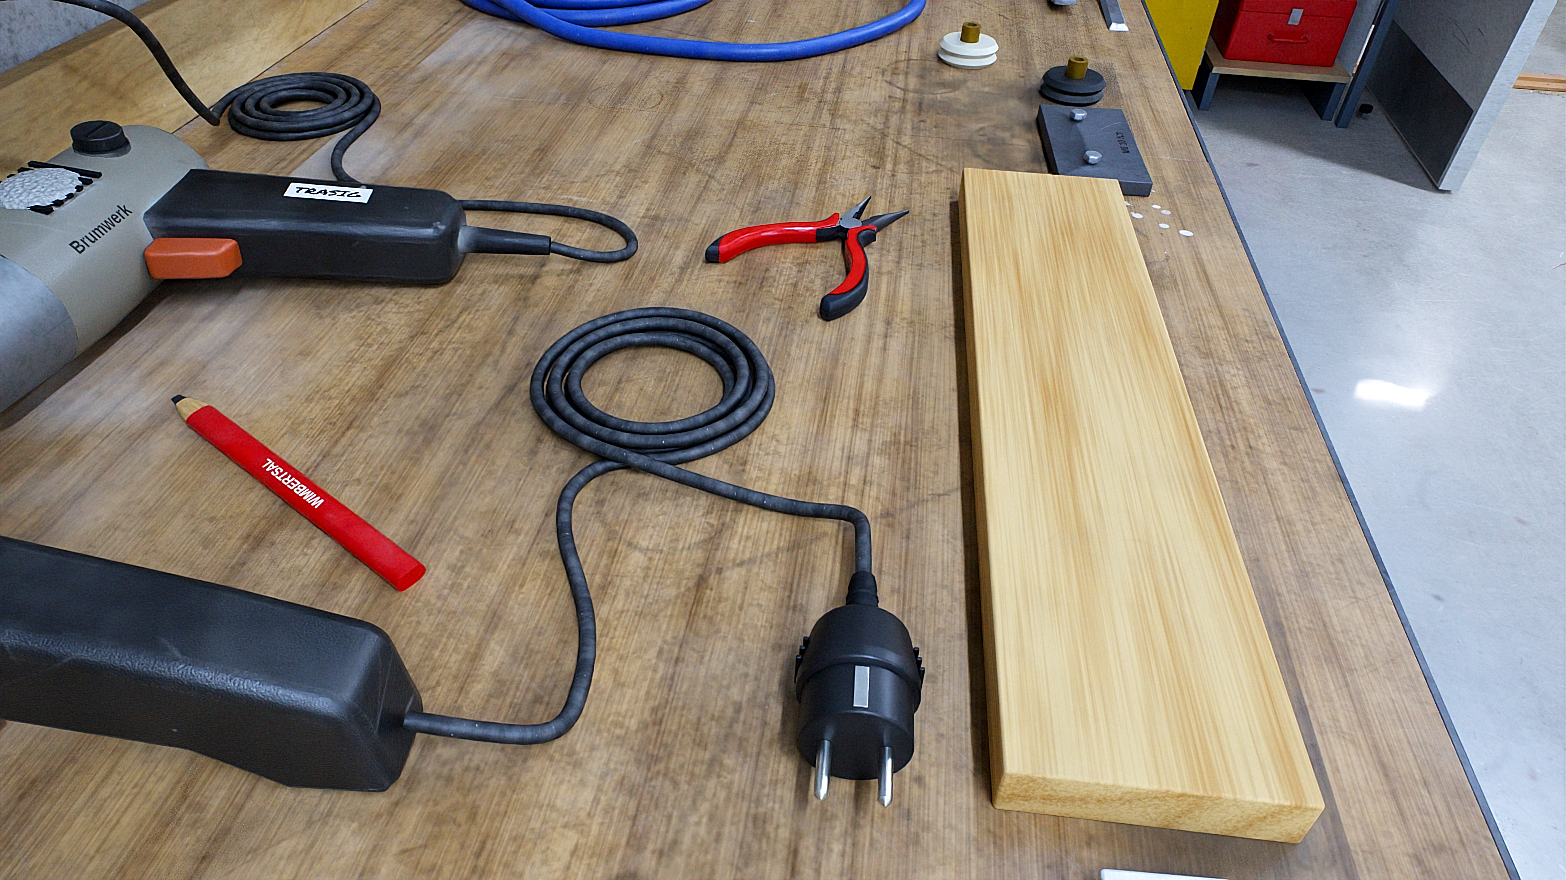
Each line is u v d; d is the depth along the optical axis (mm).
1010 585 361
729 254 562
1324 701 355
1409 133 2920
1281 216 2587
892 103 752
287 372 476
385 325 508
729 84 769
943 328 525
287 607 302
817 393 479
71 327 445
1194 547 379
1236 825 310
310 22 799
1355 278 2360
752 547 401
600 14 845
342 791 315
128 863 296
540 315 520
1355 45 3299
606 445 426
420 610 370
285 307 517
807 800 318
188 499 410
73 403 453
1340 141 2961
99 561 294
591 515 411
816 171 660
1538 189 2758
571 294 537
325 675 290
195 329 499
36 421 443
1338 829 318
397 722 313
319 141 666
